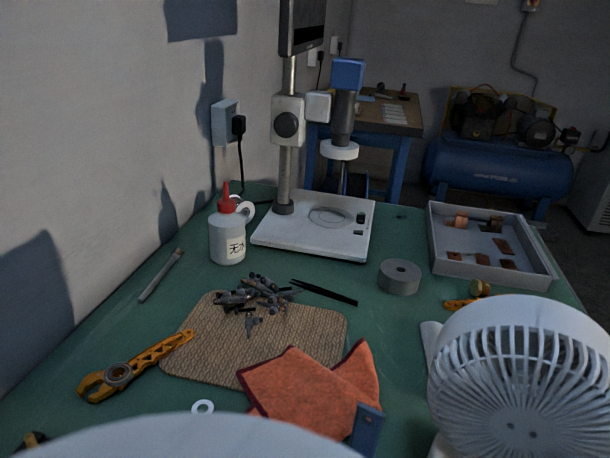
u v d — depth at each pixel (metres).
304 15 0.627
